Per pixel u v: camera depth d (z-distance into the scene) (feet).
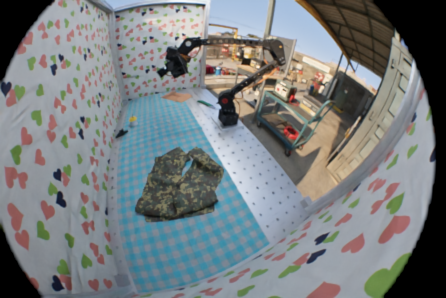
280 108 9.098
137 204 1.283
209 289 0.616
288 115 8.471
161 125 2.359
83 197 0.814
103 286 0.401
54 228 0.297
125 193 1.399
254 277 0.566
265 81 5.202
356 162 3.482
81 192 0.806
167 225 1.226
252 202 1.488
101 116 1.590
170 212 1.264
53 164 0.483
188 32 2.375
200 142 2.112
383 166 0.349
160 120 2.470
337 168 4.591
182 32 2.320
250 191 1.589
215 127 2.422
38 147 0.315
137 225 1.165
